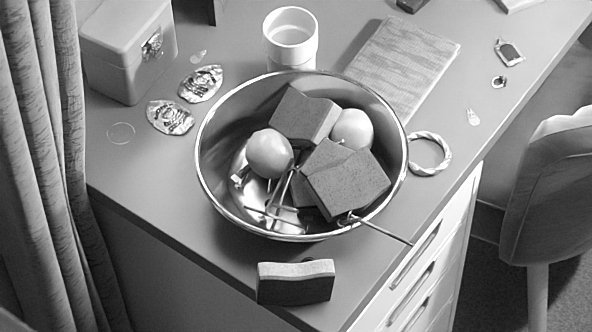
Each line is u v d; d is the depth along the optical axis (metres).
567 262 2.499
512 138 2.135
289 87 1.748
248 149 1.686
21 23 1.408
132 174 1.739
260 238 1.670
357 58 1.845
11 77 1.461
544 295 2.252
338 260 1.647
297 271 1.559
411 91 1.804
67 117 1.617
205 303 1.849
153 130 1.787
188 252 1.673
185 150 1.764
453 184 1.720
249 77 1.845
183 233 1.677
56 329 1.852
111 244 1.925
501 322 2.418
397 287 1.726
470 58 1.861
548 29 1.894
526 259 2.128
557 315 2.425
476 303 2.445
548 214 1.968
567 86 2.204
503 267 2.494
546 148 1.780
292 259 1.649
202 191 1.719
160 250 1.815
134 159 1.755
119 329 2.048
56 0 1.467
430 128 1.781
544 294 2.250
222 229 1.680
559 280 2.474
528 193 1.908
